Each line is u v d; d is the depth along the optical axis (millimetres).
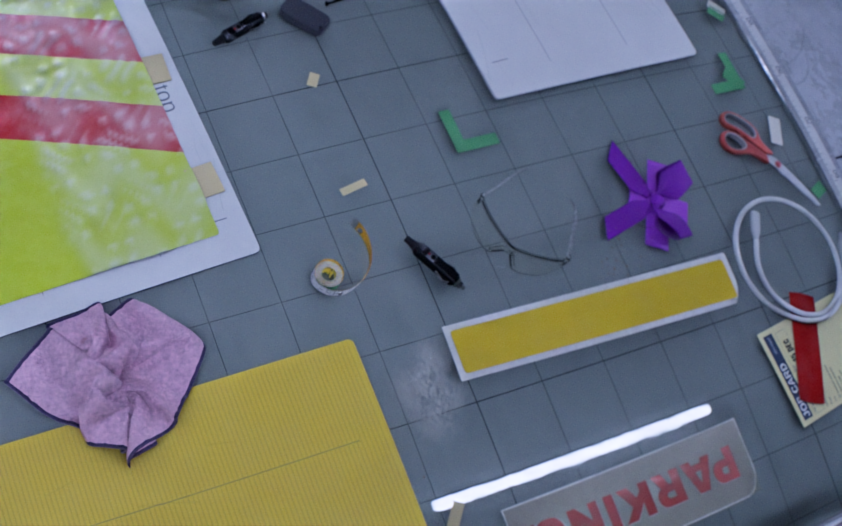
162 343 1051
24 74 1178
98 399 1010
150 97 1166
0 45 1191
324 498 1022
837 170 1149
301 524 1014
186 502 1022
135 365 1065
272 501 1021
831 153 1157
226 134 1167
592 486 1020
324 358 1067
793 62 2257
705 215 1136
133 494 1025
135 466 1034
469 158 1157
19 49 1188
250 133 1167
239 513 1018
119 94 1168
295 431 1043
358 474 1029
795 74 2245
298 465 1032
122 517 1018
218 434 1043
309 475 1029
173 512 1019
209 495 1024
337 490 1024
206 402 1054
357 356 1068
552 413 1061
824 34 2292
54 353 1064
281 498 1022
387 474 1028
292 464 1033
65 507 1021
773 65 1199
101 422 1038
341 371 1063
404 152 1159
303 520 1015
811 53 2269
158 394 1042
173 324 1058
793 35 2285
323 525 1013
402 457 1048
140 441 1015
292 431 1043
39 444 1041
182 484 1027
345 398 1054
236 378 1061
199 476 1030
